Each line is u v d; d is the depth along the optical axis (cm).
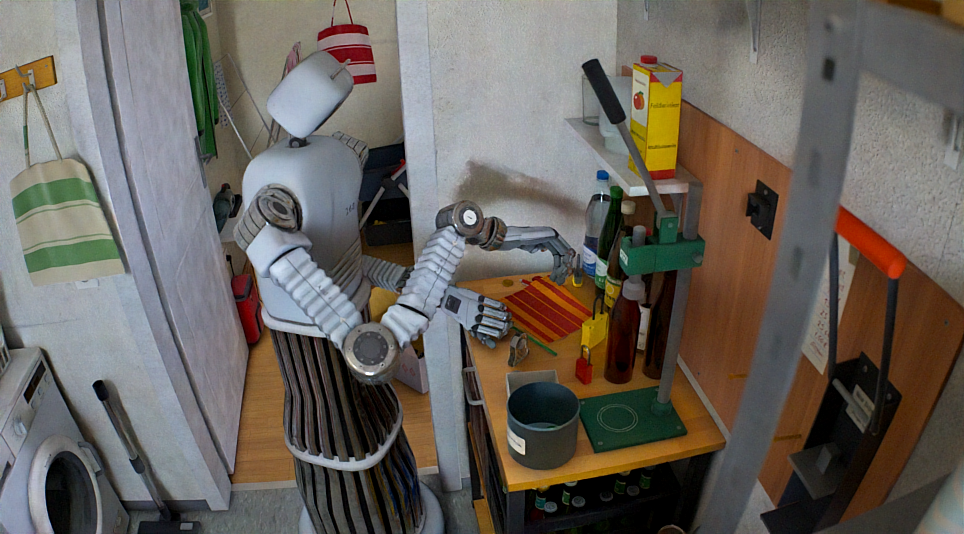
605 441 117.6
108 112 143.6
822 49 23.0
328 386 141.9
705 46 107.1
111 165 146.3
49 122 131.3
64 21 118.6
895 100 61.5
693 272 124.6
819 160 27.0
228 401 239.2
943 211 56.5
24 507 130.5
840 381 74.4
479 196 166.8
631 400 127.3
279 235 105.4
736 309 108.1
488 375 137.8
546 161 164.9
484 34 144.8
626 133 91.7
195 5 232.9
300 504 216.2
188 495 205.8
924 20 17.1
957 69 15.6
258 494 219.3
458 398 201.1
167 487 202.3
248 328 293.7
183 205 212.2
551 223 174.7
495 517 150.8
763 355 31.8
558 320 154.4
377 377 101.3
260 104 345.6
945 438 57.5
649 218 144.4
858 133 70.1
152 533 194.1
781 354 30.0
